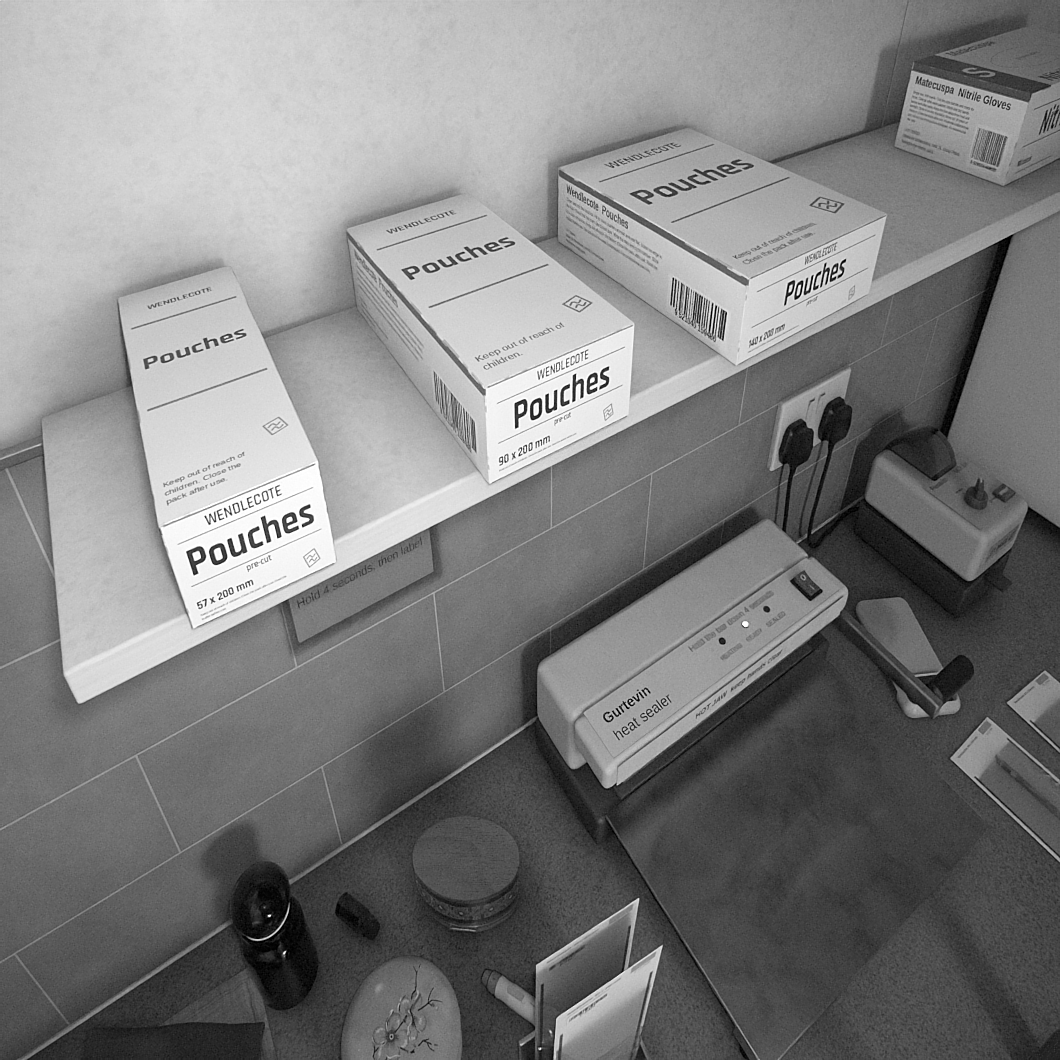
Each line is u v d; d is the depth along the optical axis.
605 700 0.789
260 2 0.443
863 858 0.749
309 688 0.696
